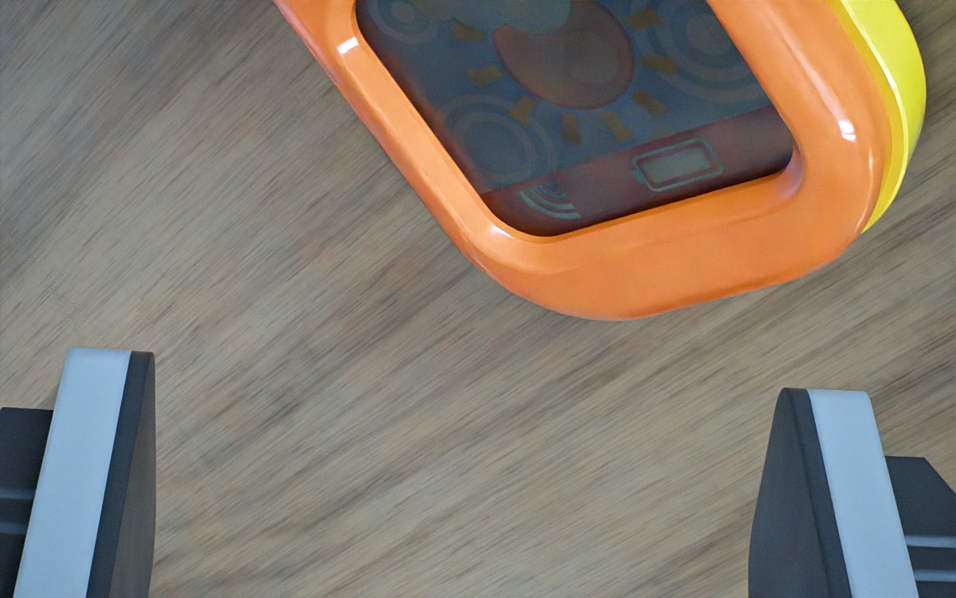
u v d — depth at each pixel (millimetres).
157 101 372
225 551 454
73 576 156
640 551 402
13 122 390
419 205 364
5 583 160
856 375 351
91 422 170
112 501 163
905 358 344
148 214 392
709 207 304
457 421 397
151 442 183
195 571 464
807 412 179
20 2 369
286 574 451
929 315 336
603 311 323
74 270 411
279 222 380
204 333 409
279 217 379
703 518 389
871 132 289
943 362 342
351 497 425
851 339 346
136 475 171
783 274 304
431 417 399
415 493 416
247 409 419
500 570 422
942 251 327
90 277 411
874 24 290
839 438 176
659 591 407
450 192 320
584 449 389
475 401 391
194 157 377
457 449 402
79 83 376
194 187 383
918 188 321
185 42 360
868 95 289
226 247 390
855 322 343
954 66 304
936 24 300
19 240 412
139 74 369
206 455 434
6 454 173
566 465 393
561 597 420
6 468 171
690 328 359
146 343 418
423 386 394
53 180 396
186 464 439
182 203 387
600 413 381
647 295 317
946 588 168
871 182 292
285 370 406
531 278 324
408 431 404
